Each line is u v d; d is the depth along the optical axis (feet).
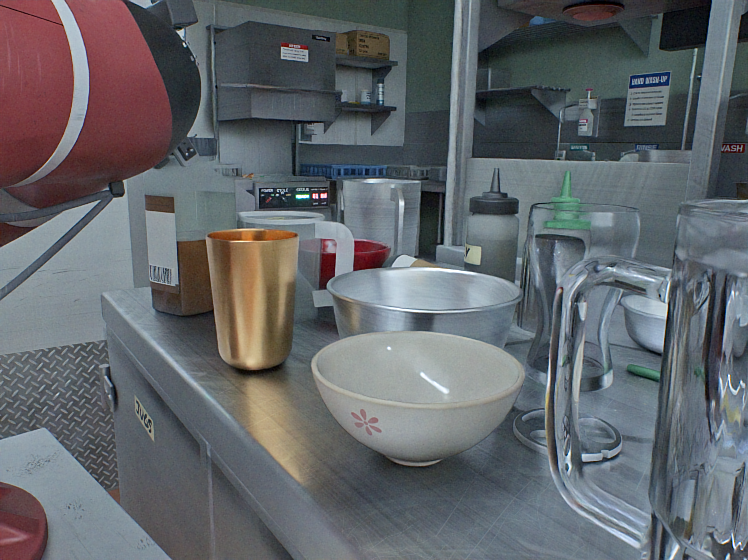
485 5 3.434
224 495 1.470
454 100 3.375
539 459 1.224
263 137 15.063
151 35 1.337
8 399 5.460
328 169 14.746
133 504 2.484
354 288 1.913
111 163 1.338
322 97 13.456
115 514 1.491
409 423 1.010
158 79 1.333
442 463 1.200
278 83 12.801
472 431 1.045
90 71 1.122
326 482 1.127
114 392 2.571
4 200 1.570
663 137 11.335
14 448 1.805
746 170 10.104
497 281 1.859
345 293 1.870
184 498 1.786
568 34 12.803
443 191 13.223
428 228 17.370
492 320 1.548
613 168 2.703
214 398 1.498
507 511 1.043
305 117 13.313
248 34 12.280
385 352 1.385
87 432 5.918
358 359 1.349
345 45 15.188
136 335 2.081
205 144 2.155
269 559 1.263
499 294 1.845
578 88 12.744
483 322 1.531
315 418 1.391
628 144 11.819
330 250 2.704
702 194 2.363
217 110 14.154
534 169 3.073
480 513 1.036
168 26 1.444
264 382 1.600
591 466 1.200
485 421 1.046
